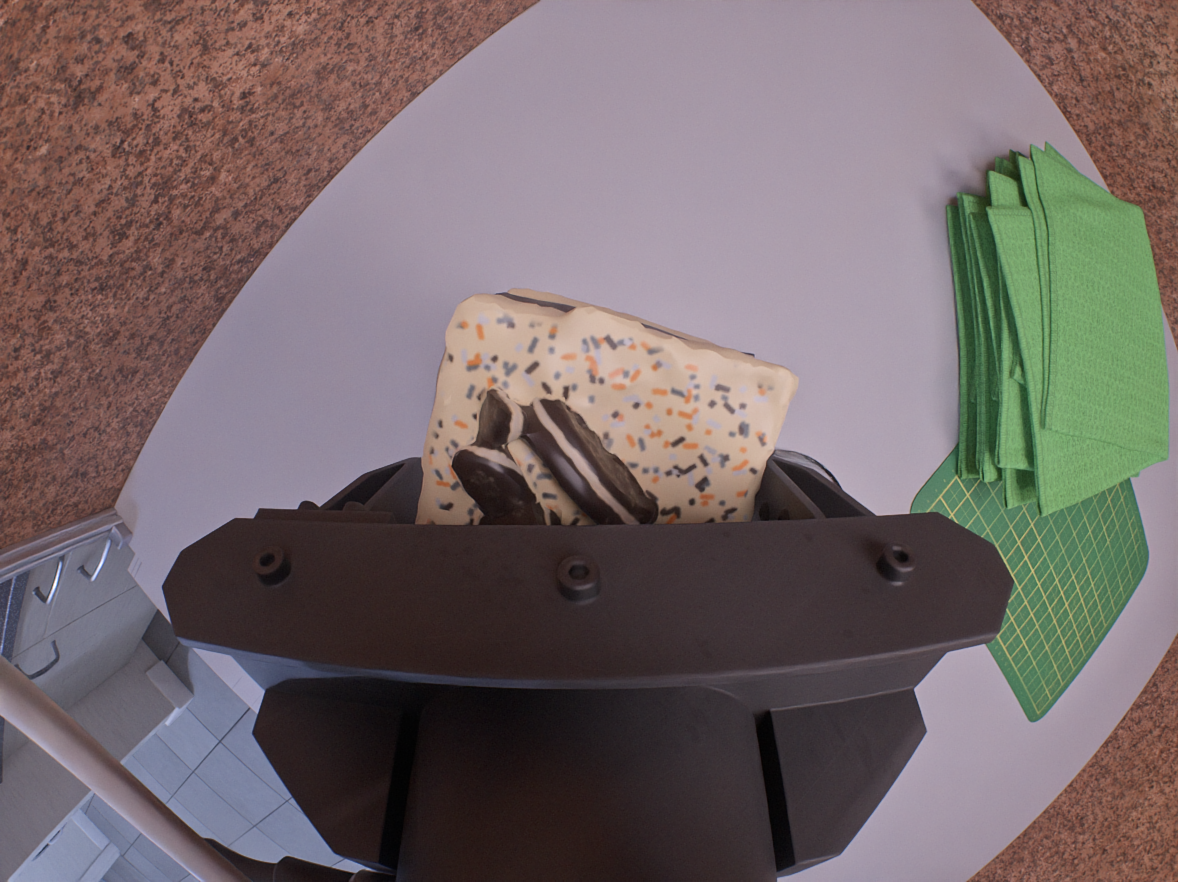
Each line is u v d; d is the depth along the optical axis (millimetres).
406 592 56
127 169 183
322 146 323
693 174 378
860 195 382
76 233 178
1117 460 320
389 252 380
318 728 72
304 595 55
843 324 398
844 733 71
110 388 297
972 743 473
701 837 51
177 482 401
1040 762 493
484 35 348
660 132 372
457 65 357
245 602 54
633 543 62
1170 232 319
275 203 332
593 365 107
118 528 391
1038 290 313
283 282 380
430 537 63
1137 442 308
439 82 359
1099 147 348
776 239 387
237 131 238
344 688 72
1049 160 305
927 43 356
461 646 51
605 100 367
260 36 189
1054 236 301
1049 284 308
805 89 366
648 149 374
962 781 483
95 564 692
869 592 55
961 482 419
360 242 378
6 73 69
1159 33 153
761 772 68
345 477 405
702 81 365
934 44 356
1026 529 429
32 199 132
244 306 381
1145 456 316
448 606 55
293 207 356
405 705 75
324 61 248
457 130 367
